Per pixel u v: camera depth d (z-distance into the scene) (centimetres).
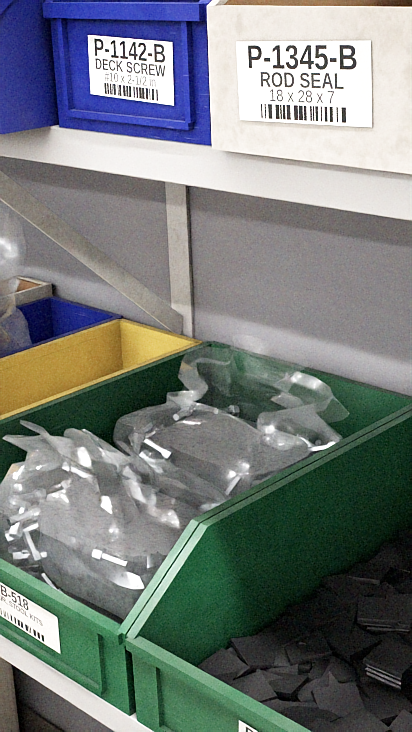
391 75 38.8
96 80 50.3
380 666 62.0
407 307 79.2
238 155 45.7
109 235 100.0
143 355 98.3
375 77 39.2
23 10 50.9
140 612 62.0
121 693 63.6
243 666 64.8
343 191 42.5
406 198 40.5
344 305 83.2
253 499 66.4
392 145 39.5
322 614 69.7
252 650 66.4
